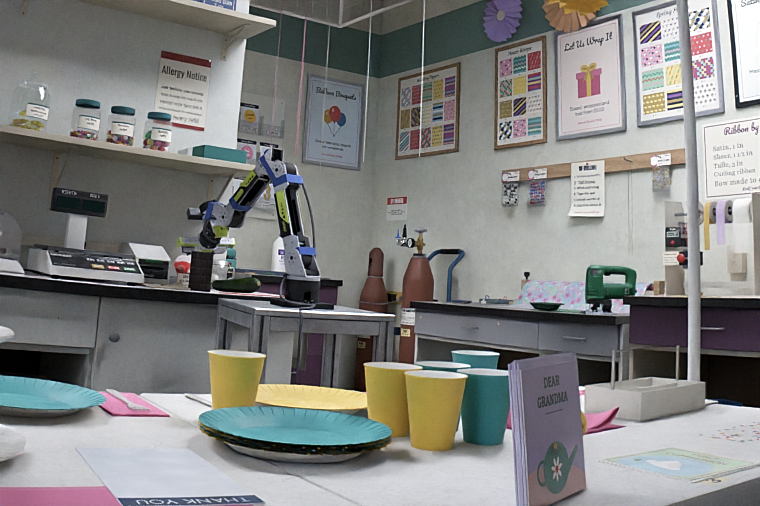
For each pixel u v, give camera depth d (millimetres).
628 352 2932
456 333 3703
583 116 4061
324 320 1985
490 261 4393
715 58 3454
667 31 3721
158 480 704
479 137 4720
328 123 5433
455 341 3721
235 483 719
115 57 2989
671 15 3720
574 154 4064
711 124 3391
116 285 2216
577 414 765
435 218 4884
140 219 2885
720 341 2556
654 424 1093
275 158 2424
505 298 4224
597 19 4137
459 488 747
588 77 4092
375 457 875
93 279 2459
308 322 1971
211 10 2960
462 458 883
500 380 977
